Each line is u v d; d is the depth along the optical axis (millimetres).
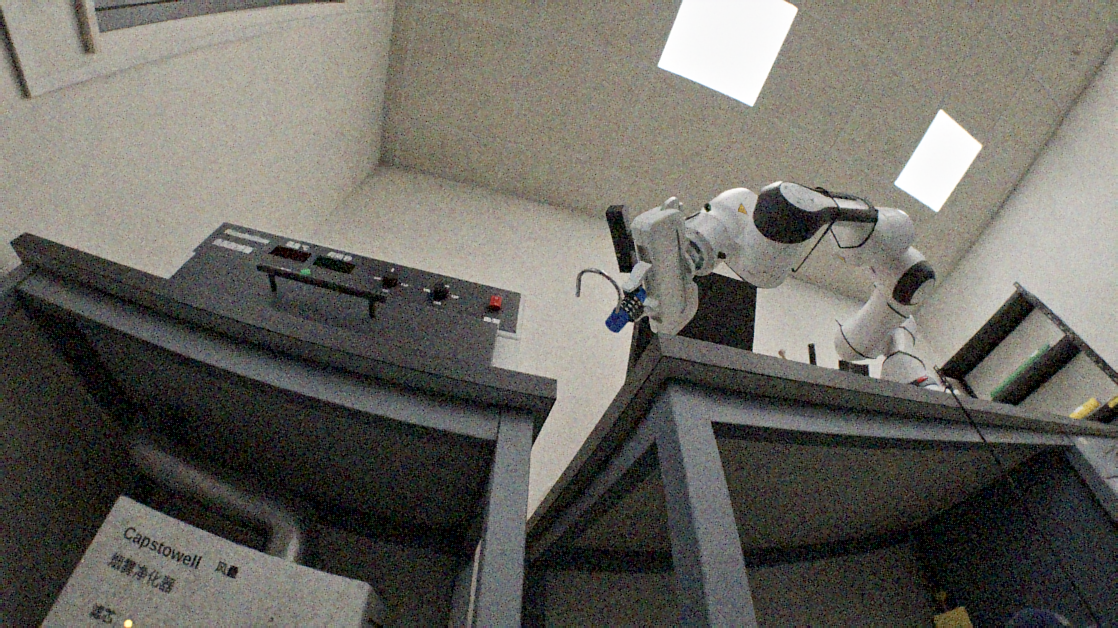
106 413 511
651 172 2132
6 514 320
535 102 1903
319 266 586
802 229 478
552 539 669
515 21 1648
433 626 671
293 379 396
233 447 622
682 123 1947
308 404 400
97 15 389
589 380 1358
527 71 1800
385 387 431
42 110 332
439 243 1703
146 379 497
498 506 363
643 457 436
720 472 335
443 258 1633
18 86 286
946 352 2400
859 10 1468
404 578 732
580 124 1973
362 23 1344
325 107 1311
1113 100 1251
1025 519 704
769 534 845
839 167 2032
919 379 702
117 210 535
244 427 559
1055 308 1600
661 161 2089
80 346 428
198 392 502
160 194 646
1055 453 681
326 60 1194
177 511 630
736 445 521
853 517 834
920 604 890
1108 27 1152
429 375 432
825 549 957
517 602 296
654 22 1633
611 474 497
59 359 438
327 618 302
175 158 664
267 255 566
